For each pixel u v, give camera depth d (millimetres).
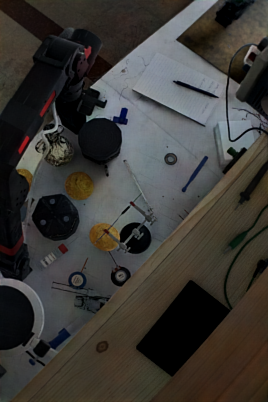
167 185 1006
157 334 528
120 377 522
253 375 105
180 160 1024
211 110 1055
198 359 152
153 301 549
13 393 873
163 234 976
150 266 560
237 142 982
